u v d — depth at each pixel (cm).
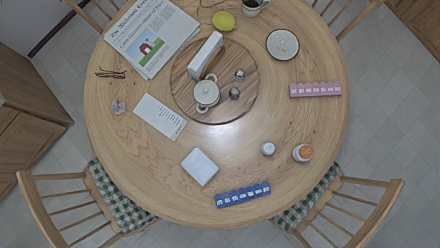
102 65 143.4
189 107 137.8
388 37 222.9
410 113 215.5
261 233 205.9
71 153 213.2
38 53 223.1
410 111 215.7
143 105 140.5
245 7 137.9
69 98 218.3
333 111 140.1
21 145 170.3
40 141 185.7
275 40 143.2
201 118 137.2
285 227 160.8
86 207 208.4
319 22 145.5
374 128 214.3
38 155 195.9
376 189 208.8
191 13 146.3
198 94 130.0
